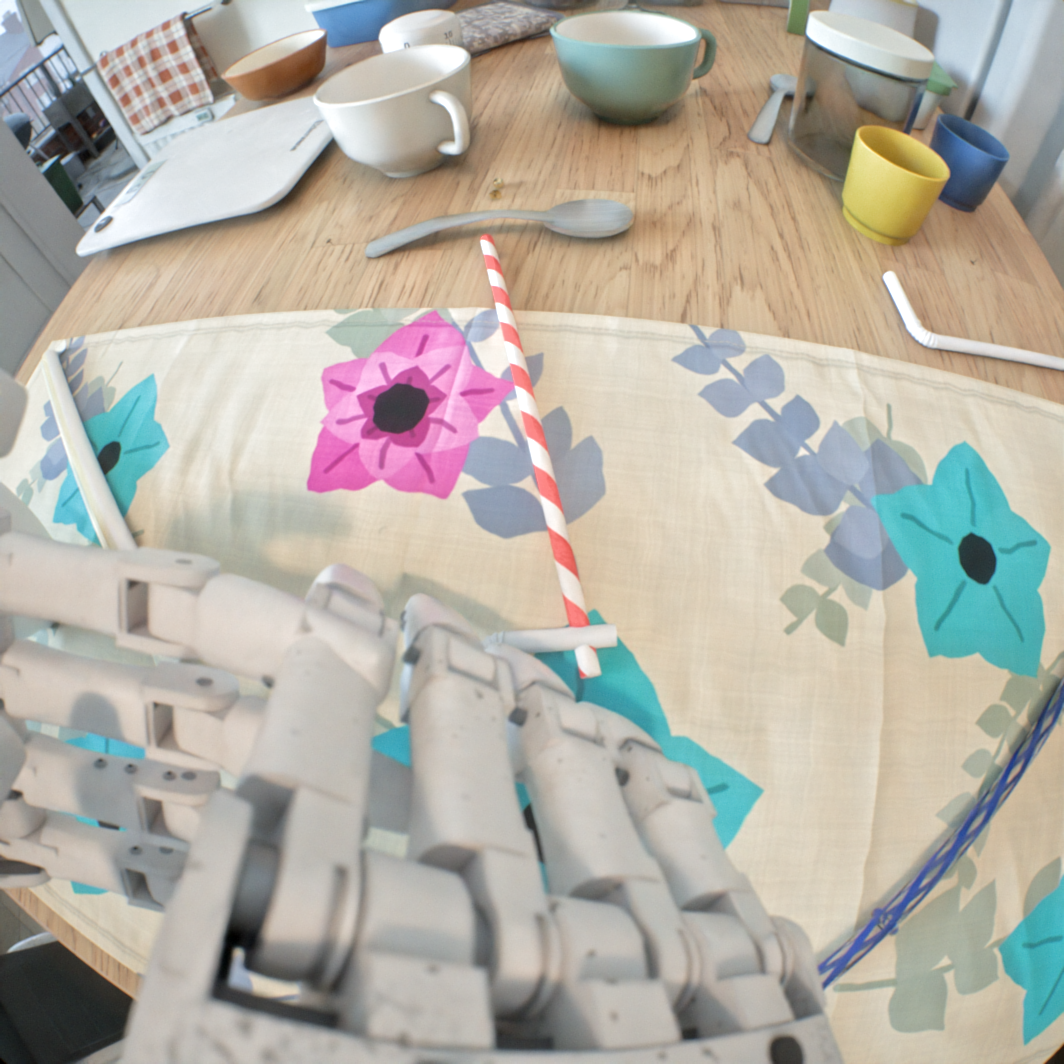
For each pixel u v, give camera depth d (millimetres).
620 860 58
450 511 182
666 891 56
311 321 229
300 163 271
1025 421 170
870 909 114
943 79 225
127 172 2467
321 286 240
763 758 140
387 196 267
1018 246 216
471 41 339
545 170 261
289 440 203
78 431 213
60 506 209
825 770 135
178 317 251
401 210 259
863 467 171
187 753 73
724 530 169
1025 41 165
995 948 96
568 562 164
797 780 135
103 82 760
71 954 261
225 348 231
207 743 73
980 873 110
